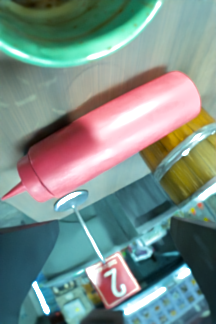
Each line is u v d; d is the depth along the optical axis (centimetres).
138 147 15.8
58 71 12.0
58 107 14.7
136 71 15.7
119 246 76.4
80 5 7.3
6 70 9.9
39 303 480.0
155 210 258.3
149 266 748.8
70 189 15.5
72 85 13.6
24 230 8.1
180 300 330.8
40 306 475.5
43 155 14.0
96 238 81.4
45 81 12.1
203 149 20.9
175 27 13.2
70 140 14.2
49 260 86.6
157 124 15.1
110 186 37.9
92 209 87.5
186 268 372.3
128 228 109.4
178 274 366.1
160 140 24.1
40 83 12.0
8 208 178.8
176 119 15.6
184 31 14.0
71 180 14.7
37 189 14.4
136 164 35.2
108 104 15.5
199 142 21.3
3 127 13.2
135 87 17.4
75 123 15.1
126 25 6.3
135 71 15.6
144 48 13.8
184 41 15.0
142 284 430.5
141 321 310.4
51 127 16.1
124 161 31.1
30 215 29.4
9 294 6.4
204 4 12.1
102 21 6.7
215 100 30.1
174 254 549.4
